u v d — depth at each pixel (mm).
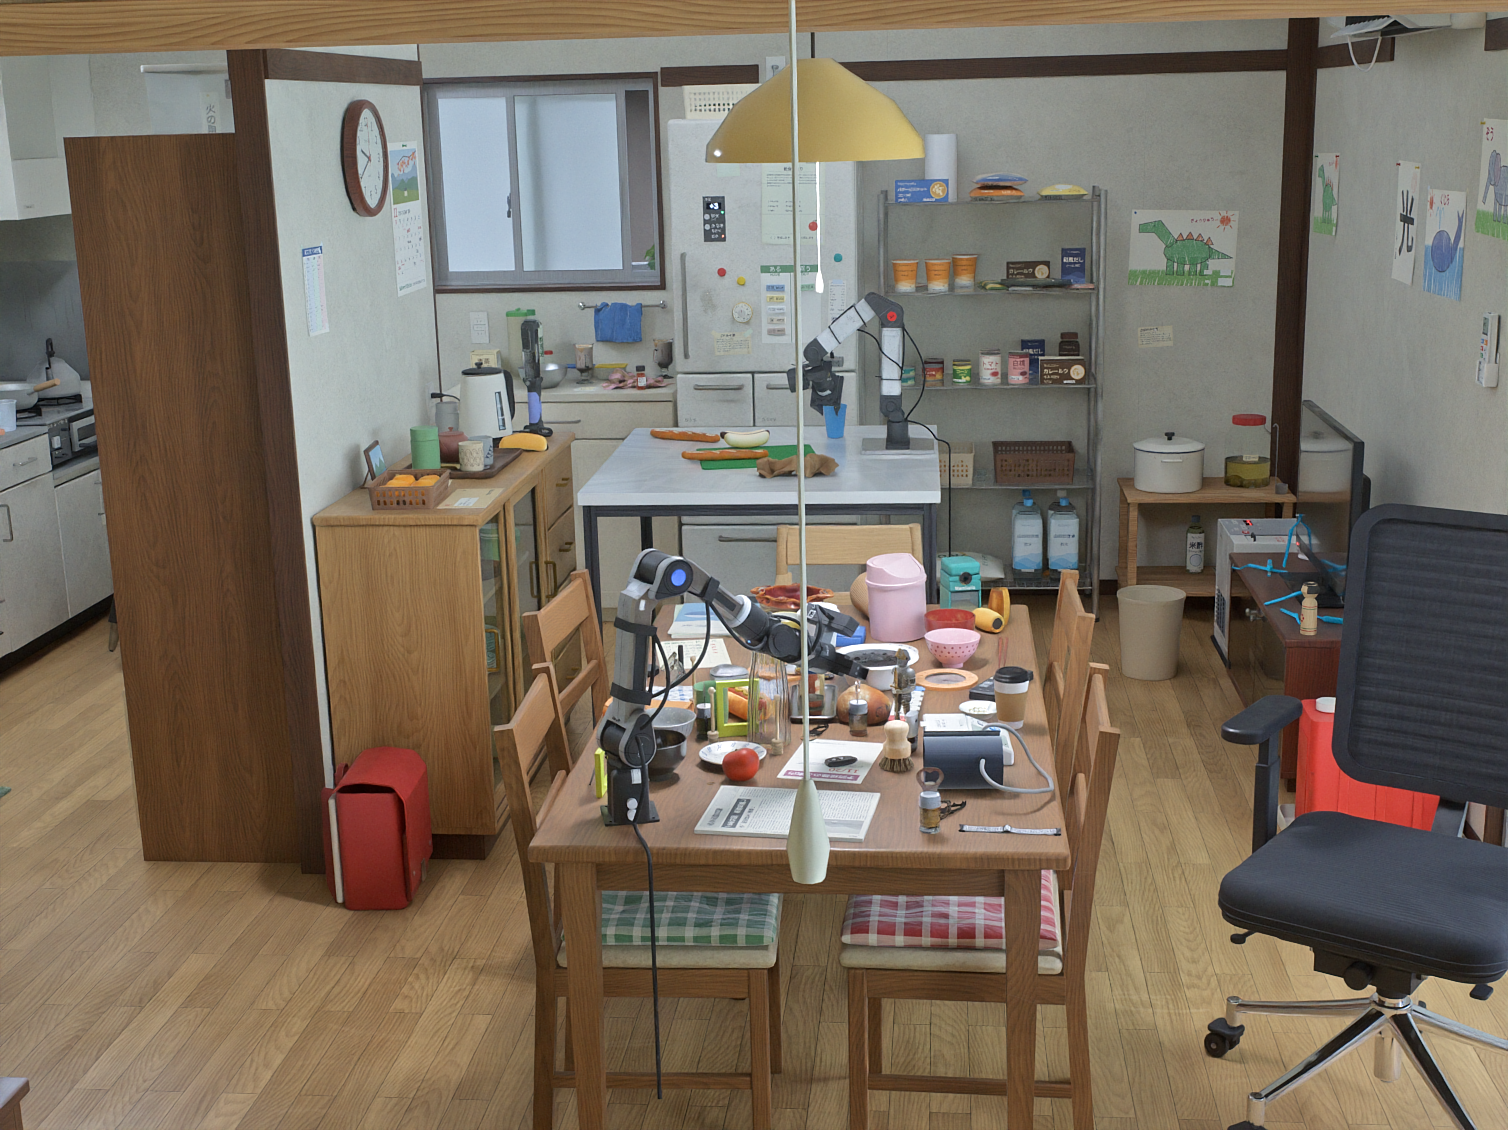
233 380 4439
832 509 4921
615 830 3008
